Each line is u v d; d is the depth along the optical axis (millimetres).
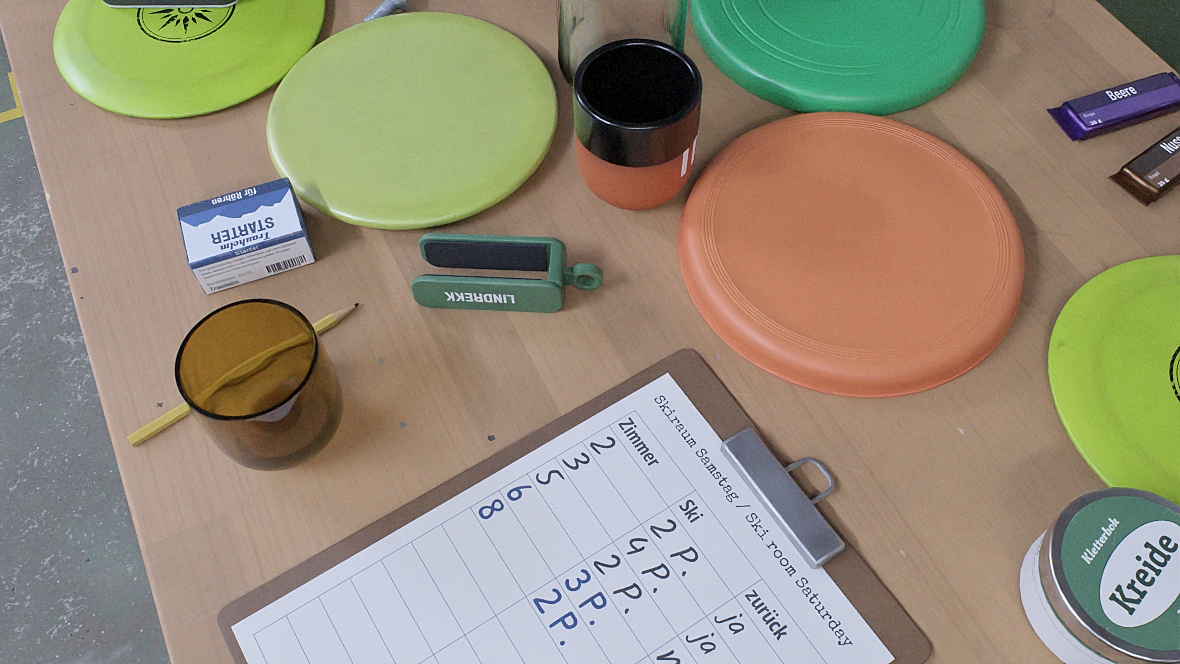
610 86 692
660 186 675
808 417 625
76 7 810
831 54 755
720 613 557
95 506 1412
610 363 646
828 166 703
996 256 661
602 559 574
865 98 738
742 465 594
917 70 747
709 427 617
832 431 619
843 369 619
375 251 694
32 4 830
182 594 569
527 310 664
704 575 568
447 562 574
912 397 631
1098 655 516
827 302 643
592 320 663
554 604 560
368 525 587
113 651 1306
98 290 679
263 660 546
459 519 587
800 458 610
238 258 658
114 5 798
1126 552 525
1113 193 716
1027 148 739
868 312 639
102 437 1468
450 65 760
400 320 665
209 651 552
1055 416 624
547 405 631
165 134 753
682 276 681
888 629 553
